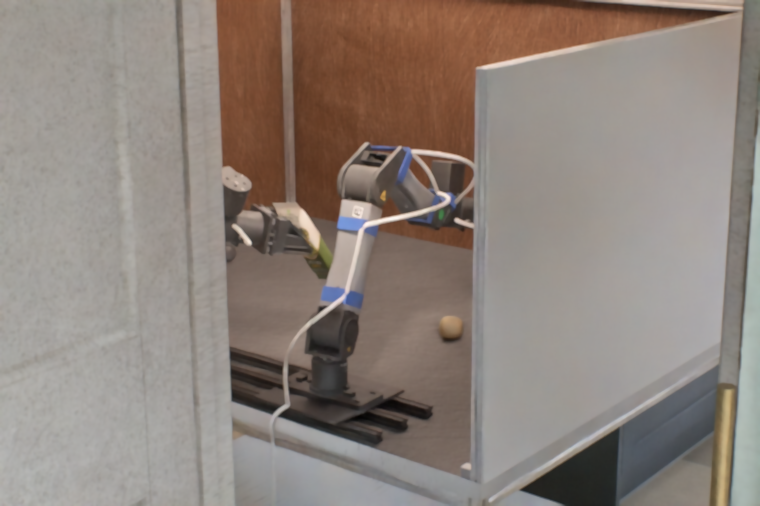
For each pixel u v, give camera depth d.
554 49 3.164
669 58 2.417
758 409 0.437
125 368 2.089
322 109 3.649
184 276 2.163
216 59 2.197
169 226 2.118
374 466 2.329
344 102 3.596
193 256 2.214
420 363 2.687
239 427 2.524
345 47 3.553
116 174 2.026
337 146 3.645
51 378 1.971
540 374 2.254
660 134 2.439
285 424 2.430
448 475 2.216
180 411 2.205
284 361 2.644
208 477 2.330
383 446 2.315
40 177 1.911
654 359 2.574
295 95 3.699
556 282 2.244
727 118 2.643
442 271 3.270
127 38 1.986
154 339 2.130
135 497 2.152
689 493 3.950
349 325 2.427
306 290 3.135
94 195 1.997
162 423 2.175
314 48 3.620
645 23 3.006
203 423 2.297
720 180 2.666
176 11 2.112
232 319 2.944
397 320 2.932
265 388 2.564
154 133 2.060
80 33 1.928
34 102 1.881
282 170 3.751
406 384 2.582
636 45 2.317
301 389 2.463
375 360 2.704
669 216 2.522
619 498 3.731
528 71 2.072
